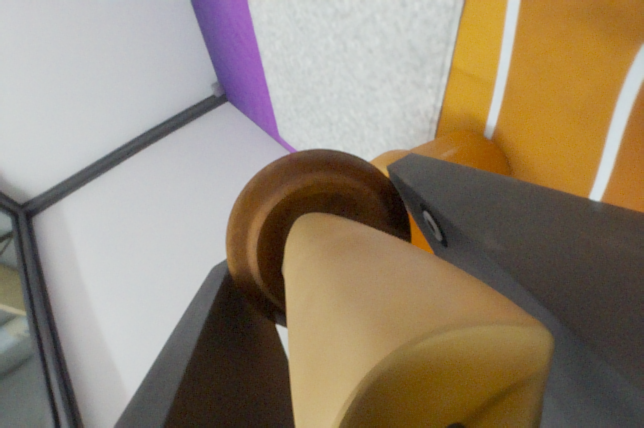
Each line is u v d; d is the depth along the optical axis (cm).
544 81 22.3
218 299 5.8
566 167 24.9
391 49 32.3
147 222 65.9
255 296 6.5
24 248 60.3
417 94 33.5
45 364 46.6
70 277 58.9
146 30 65.4
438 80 30.1
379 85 37.3
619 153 20.8
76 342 50.9
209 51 77.5
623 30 16.9
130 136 78.3
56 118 63.5
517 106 25.4
